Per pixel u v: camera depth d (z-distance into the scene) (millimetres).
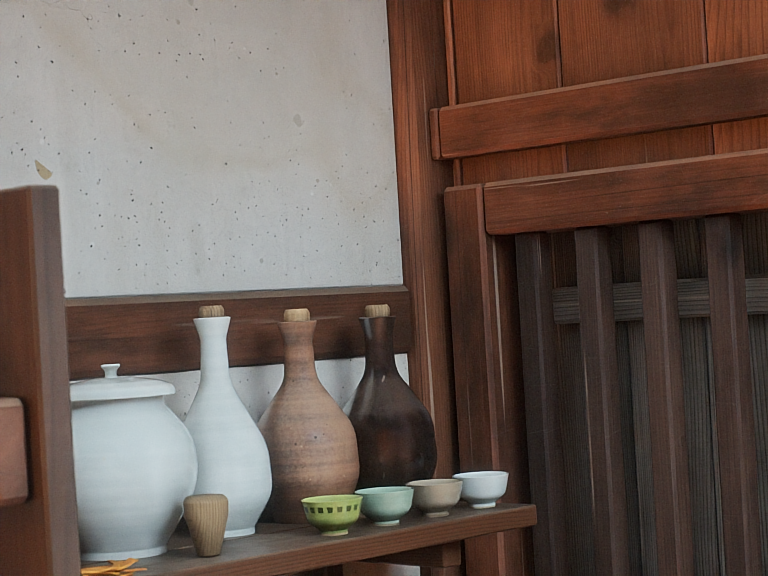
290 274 2288
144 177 2125
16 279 1355
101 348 2047
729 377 2155
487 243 2394
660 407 2227
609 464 2287
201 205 2187
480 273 2392
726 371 2158
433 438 2243
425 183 2440
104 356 2050
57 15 2046
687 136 2209
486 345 2389
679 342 2238
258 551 1883
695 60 2197
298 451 2096
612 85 2232
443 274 2455
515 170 2401
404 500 2038
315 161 2332
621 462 2304
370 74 2415
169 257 2146
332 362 2334
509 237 2428
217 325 2047
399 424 2204
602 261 2298
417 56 2442
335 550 1930
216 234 2202
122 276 2094
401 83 2434
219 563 1813
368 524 2070
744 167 2105
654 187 2195
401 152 2438
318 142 2337
